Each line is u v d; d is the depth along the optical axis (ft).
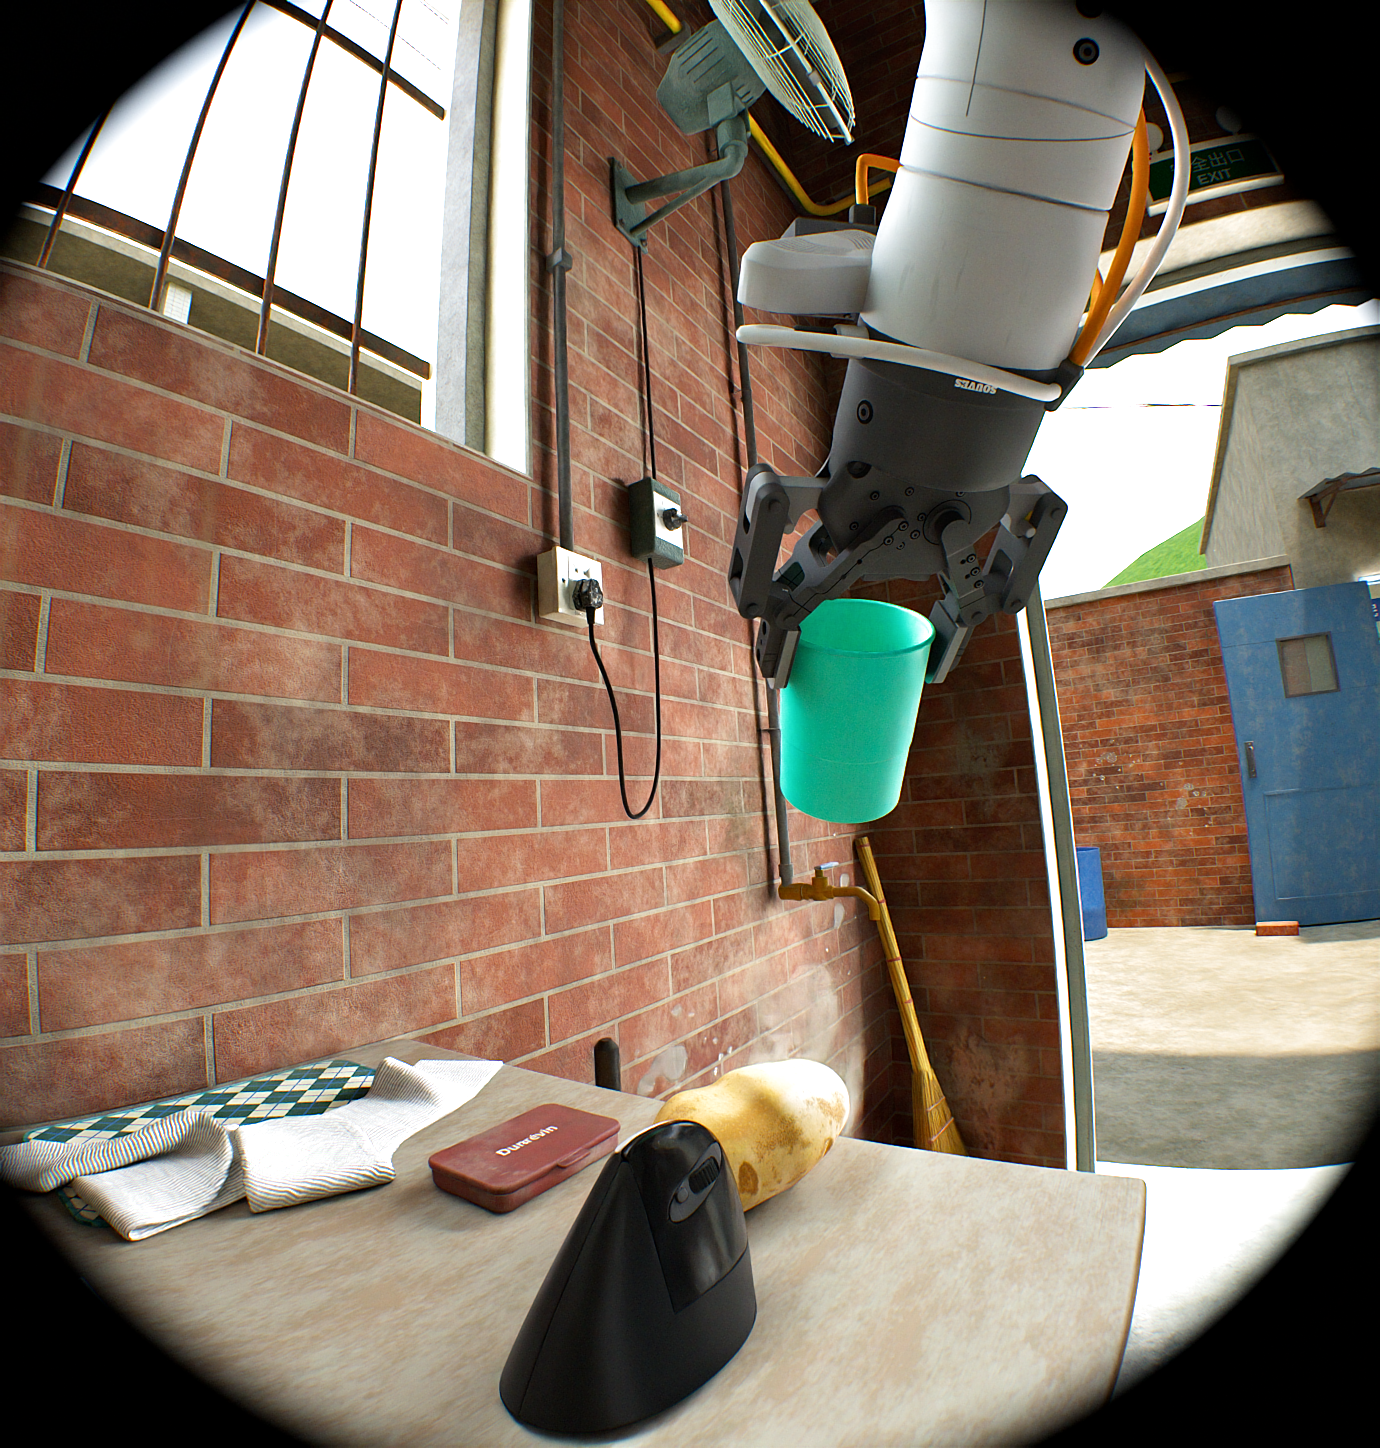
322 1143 1.277
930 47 0.597
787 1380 0.693
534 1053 2.590
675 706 3.668
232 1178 1.134
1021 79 0.545
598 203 3.707
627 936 3.115
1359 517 12.469
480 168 3.362
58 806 1.501
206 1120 1.225
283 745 1.988
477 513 2.721
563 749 2.940
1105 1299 0.743
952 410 0.749
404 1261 0.953
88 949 1.507
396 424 2.453
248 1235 0.997
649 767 3.413
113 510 1.672
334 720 2.130
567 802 2.917
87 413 1.629
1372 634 12.092
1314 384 13.005
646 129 4.292
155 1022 1.600
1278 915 12.452
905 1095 5.468
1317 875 12.197
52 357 1.556
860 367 0.805
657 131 4.414
